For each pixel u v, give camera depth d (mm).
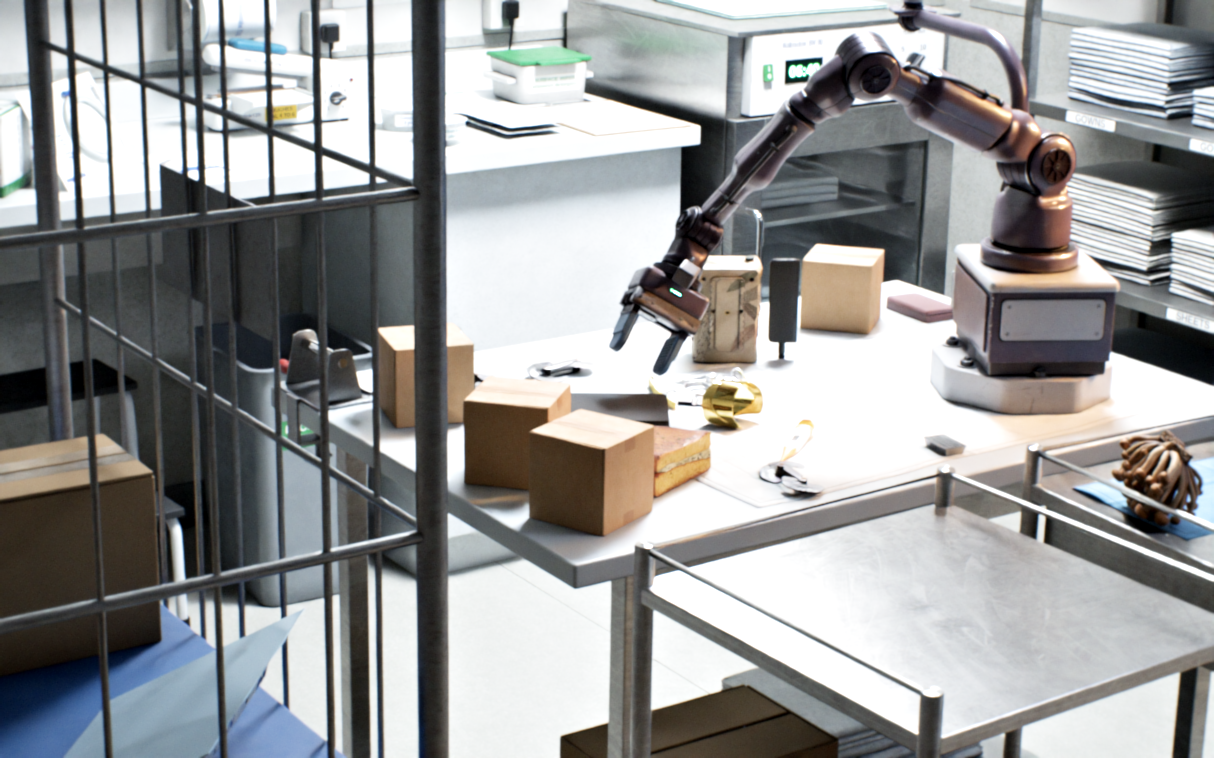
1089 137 5468
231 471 4526
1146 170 5055
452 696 4134
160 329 4774
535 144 4428
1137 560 2613
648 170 4650
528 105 4822
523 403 2657
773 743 2880
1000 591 2404
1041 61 5563
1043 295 2946
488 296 4511
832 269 3317
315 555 1640
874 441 2866
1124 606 2371
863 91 2824
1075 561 2489
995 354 2964
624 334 2872
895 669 2212
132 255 4652
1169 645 2277
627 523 2574
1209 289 4719
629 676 2572
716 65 4658
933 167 4967
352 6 4825
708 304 2909
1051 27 5518
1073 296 2949
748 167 2870
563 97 4861
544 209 4532
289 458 4422
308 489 4465
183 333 4806
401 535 1680
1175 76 4756
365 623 3168
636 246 4682
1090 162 5478
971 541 2542
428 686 1719
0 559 1970
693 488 2693
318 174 1563
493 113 4548
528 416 2649
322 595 4556
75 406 4711
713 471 2749
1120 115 4818
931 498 2734
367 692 3199
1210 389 3101
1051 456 2697
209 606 4511
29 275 4540
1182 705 3180
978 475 2769
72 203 3924
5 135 3889
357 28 4850
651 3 4953
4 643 1992
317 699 4113
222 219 1529
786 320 3185
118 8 4542
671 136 4599
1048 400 2974
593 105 4809
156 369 2104
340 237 4730
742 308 3148
